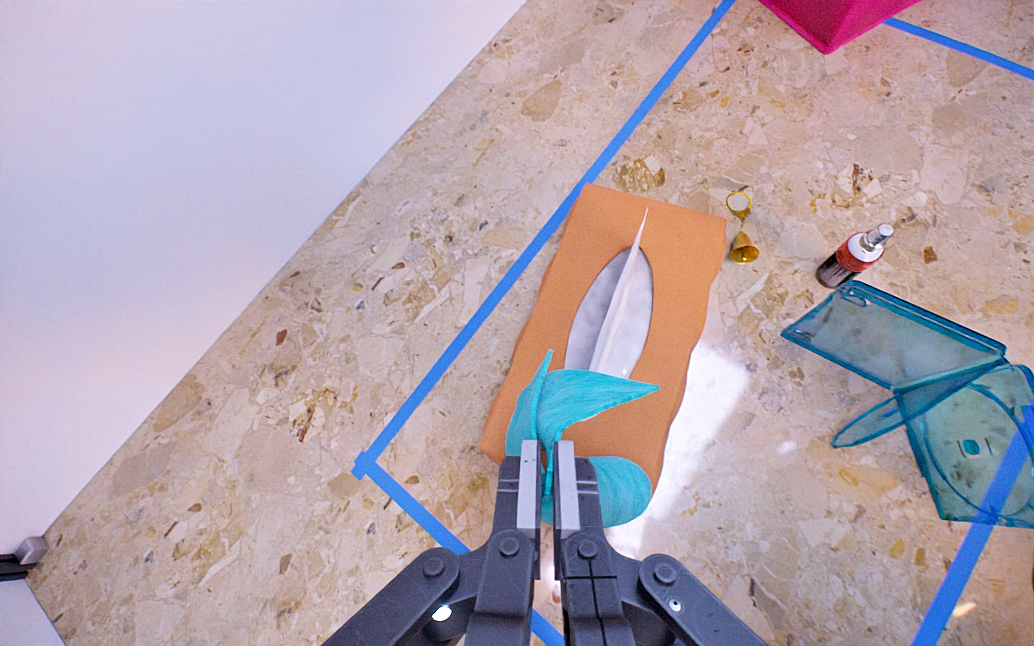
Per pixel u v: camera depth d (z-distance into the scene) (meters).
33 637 0.433
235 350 0.536
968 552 0.379
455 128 0.600
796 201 0.502
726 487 0.419
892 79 0.536
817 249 0.481
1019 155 0.485
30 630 0.437
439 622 0.112
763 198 0.508
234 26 0.383
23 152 0.319
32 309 0.375
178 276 0.462
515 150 0.575
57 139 0.331
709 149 0.538
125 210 0.392
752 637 0.098
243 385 0.519
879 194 0.492
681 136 0.549
